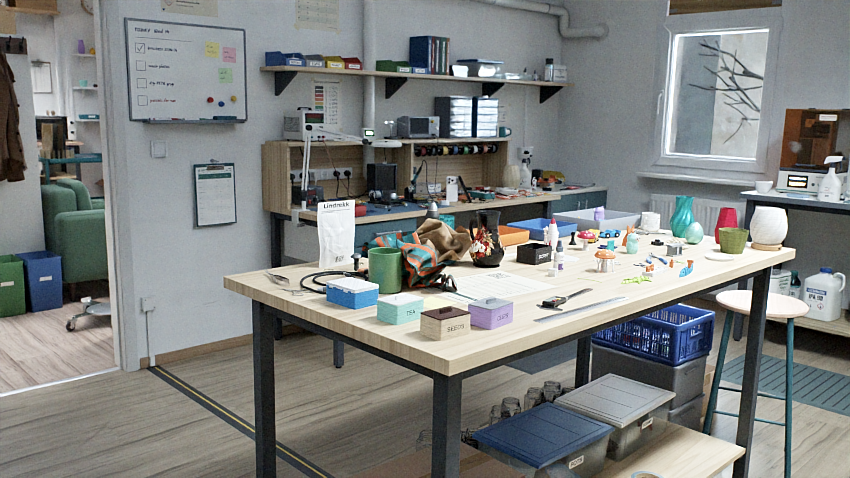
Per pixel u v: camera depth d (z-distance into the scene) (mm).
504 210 5074
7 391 3312
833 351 4110
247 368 3664
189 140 3633
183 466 2666
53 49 7530
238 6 3708
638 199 5274
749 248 2324
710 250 2277
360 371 3655
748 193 4093
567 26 5469
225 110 3734
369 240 3657
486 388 3467
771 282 4134
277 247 4002
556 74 5333
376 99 4422
